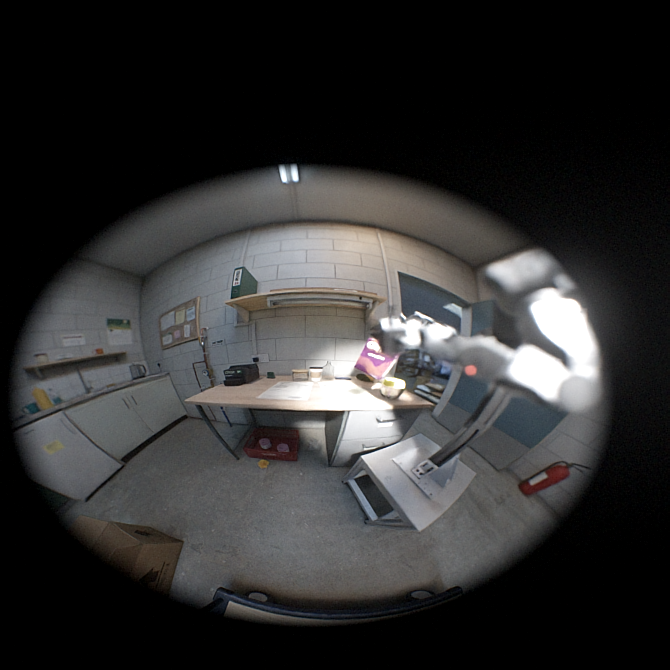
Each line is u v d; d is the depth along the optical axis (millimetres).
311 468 733
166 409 900
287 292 436
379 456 404
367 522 261
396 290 506
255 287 515
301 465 761
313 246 292
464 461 483
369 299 457
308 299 501
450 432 922
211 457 718
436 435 932
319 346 825
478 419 146
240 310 560
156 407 766
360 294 427
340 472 687
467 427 176
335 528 265
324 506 419
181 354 813
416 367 3850
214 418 1254
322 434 1149
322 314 689
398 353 180
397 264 331
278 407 411
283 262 404
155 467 408
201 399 433
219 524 206
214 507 308
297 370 731
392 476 293
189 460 618
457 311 1554
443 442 799
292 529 260
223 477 557
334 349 834
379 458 393
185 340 724
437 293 481
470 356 80
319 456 857
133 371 529
